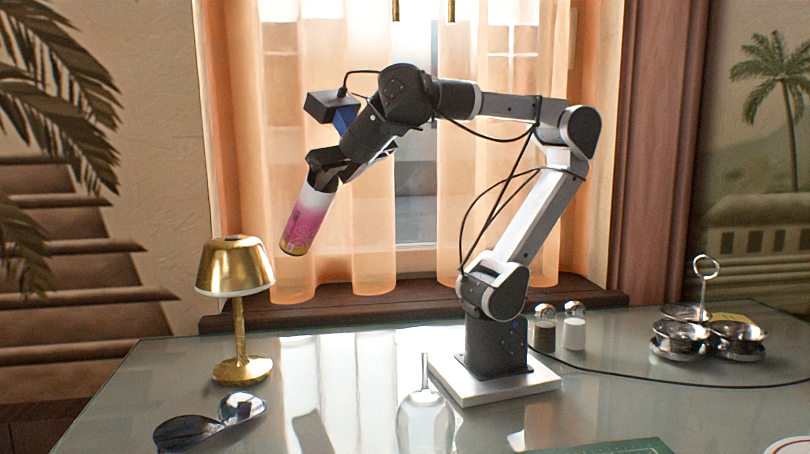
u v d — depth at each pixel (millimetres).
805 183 1169
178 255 1000
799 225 1188
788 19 1085
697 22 1058
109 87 925
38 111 916
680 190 1127
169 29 920
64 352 1005
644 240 1138
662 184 1118
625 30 1040
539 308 882
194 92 947
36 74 904
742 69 1092
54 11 889
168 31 921
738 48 1082
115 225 972
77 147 936
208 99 1017
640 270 1151
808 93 1126
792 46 1099
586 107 750
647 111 1080
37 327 988
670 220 1138
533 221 780
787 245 1194
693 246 1159
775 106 1120
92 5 896
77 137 933
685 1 1046
